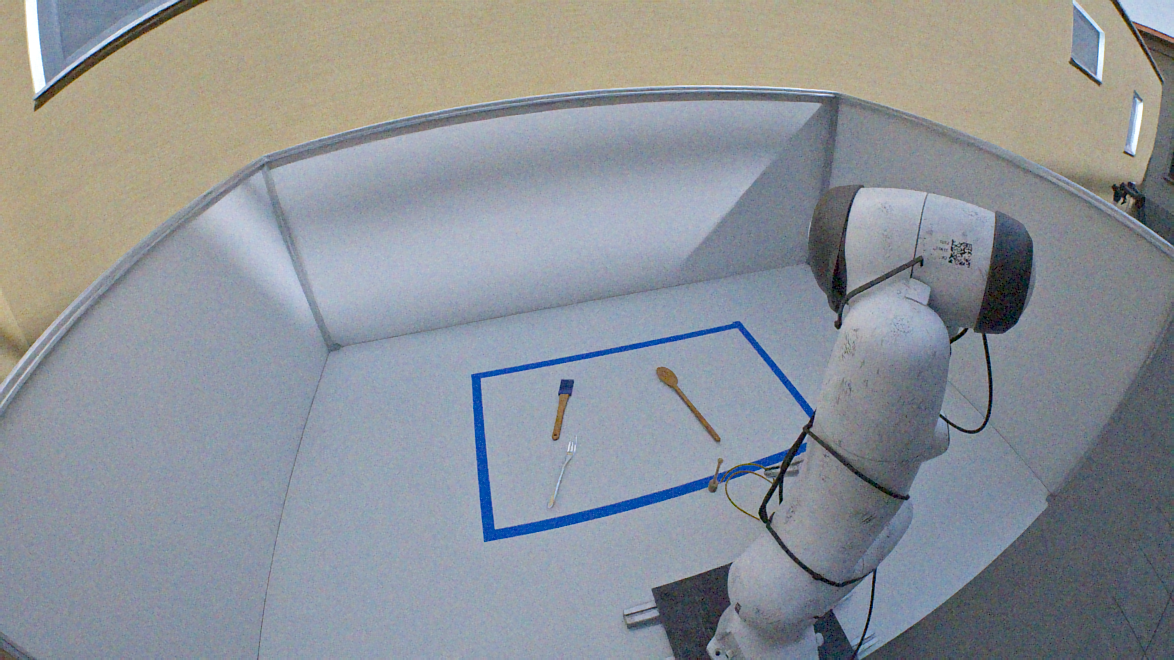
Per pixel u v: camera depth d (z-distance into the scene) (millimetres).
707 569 745
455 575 766
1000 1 1306
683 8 1231
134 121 923
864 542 315
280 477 909
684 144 1307
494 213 1303
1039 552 1108
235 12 888
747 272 1634
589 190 1329
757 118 1301
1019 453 777
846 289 330
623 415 1102
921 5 1310
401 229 1260
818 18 1311
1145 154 2699
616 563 777
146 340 536
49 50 619
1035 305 718
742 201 1461
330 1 978
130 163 988
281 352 1060
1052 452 664
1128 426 1371
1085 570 904
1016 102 1697
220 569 576
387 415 1143
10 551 153
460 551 811
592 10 1188
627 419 1090
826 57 1406
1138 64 1712
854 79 1477
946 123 1684
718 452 978
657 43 1286
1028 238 223
